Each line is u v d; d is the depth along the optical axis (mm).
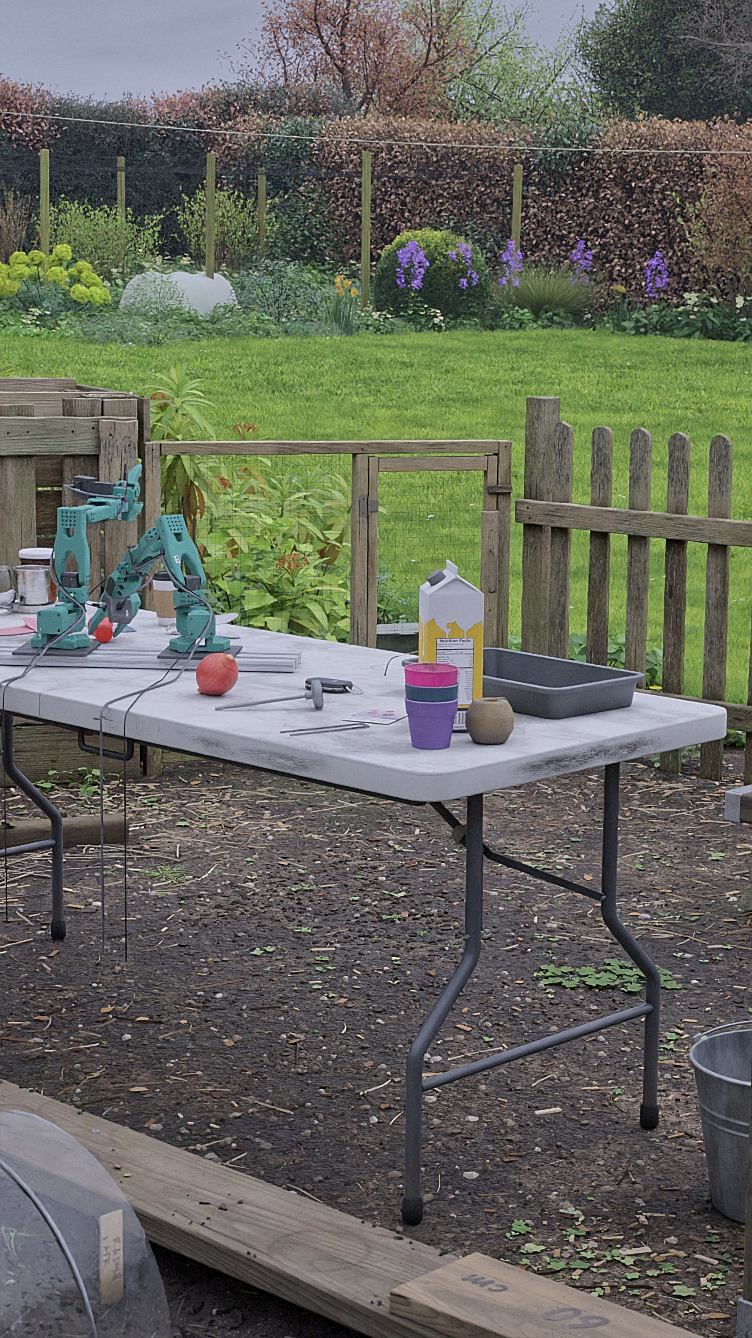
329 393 18234
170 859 6023
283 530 8250
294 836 6290
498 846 6210
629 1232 3773
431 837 6297
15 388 7461
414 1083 3750
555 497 7189
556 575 7221
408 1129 3766
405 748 3733
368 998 4929
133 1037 4676
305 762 3732
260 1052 4596
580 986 5021
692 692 8212
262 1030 4726
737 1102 3745
